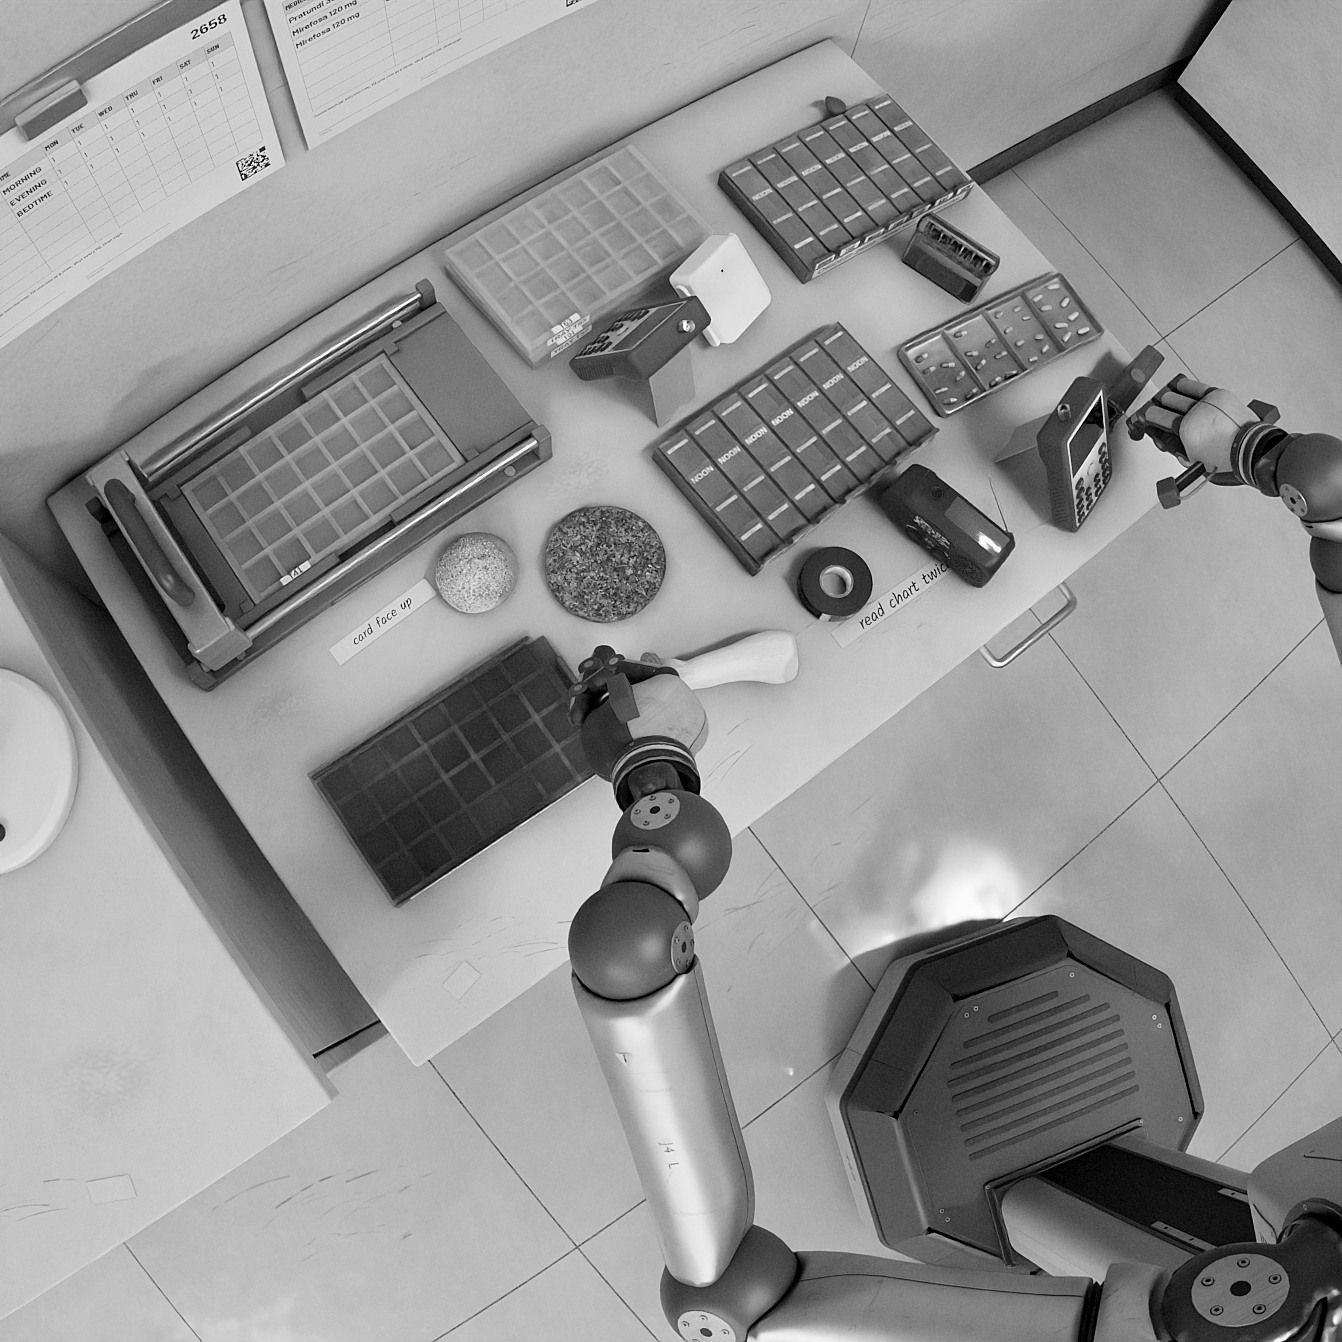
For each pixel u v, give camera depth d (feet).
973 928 5.888
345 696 3.430
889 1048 5.066
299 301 3.572
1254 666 6.323
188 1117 2.682
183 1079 2.702
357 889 3.316
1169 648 6.298
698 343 3.755
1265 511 6.542
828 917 5.846
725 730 3.497
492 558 3.436
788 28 3.888
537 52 3.182
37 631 2.979
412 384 3.551
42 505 3.519
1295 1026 5.898
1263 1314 1.835
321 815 3.352
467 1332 5.261
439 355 3.578
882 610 3.610
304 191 3.092
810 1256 2.458
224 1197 5.306
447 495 3.416
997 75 5.421
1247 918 6.008
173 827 3.230
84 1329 5.057
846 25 4.103
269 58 2.515
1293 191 6.598
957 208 3.958
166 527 3.167
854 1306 2.229
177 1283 5.177
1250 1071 5.826
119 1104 2.671
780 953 5.791
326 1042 3.202
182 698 3.388
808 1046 5.703
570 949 2.262
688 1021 2.236
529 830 3.391
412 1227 5.360
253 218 3.046
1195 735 6.204
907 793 6.010
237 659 3.387
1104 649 6.263
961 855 5.963
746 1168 2.360
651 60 3.583
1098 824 6.054
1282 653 6.356
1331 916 6.048
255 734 3.385
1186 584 6.390
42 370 2.957
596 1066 5.606
